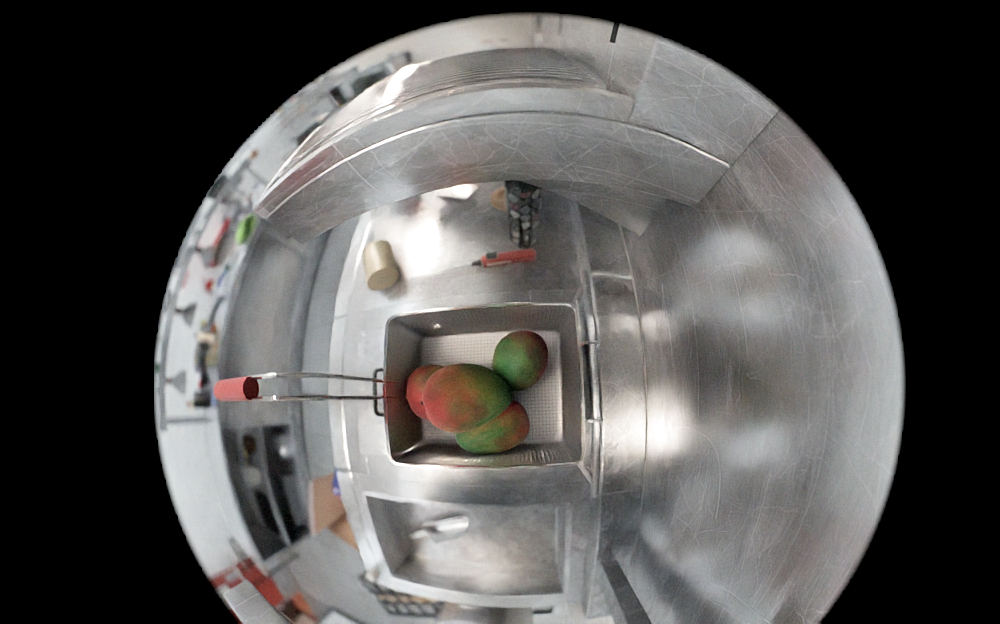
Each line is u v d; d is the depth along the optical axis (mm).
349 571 1275
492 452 348
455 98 64
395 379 332
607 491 374
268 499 796
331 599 1238
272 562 991
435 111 73
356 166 100
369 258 378
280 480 1126
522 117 92
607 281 387
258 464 806
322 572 1260
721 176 107
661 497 307
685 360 261
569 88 61
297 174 66
